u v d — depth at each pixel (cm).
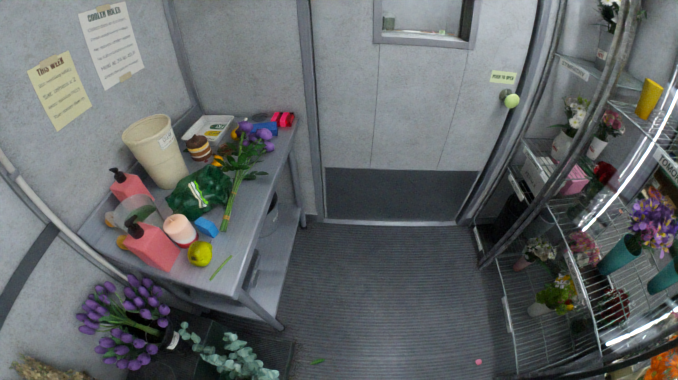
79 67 52.8
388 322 102.8
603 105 48.3
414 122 110.4
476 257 127.6
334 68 100.2
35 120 40.1
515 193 106.9
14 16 28.1
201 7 87.1
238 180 75.3
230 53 98.9
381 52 93.1
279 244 124.3
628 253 33.4
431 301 109.4
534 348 66.8
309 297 119.4
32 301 28.2
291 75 102.0
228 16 88.9
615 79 42.0
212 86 110.1
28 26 33.1
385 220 159.6
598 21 52.5
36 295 30.3
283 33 91.2
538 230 111.9
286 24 88.8
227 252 57.7
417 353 85.1
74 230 50.0
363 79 101.4
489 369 66.6
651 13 37.6
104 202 61.8
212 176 78.6
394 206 148.8
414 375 74.8
